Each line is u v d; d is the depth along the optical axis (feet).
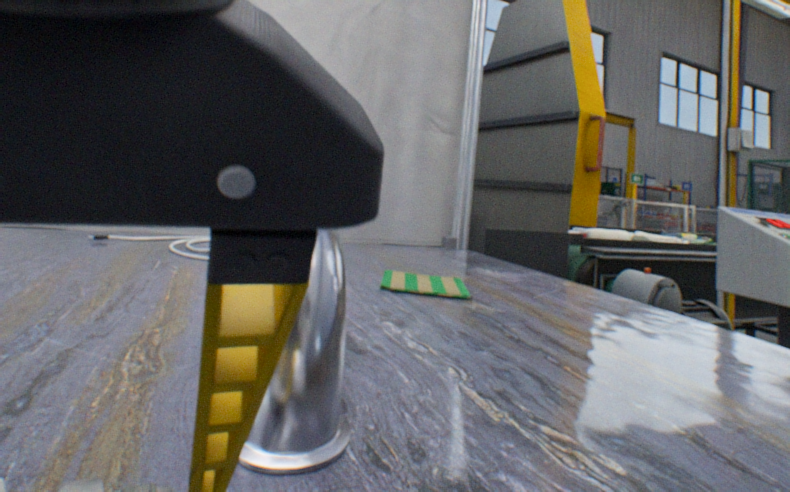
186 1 0.198
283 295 0.337
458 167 3.714
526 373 1.167
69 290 1.474
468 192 3.640
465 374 1.122
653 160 38.880
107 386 0.888
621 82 37.532
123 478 0.643
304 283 0.317
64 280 1.582
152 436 0.742
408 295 1.888
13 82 0.193
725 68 5.858
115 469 0.659
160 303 1.433
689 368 1.333
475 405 0.963
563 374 1.185
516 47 7.053
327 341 0.768
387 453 0.759
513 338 1.448
